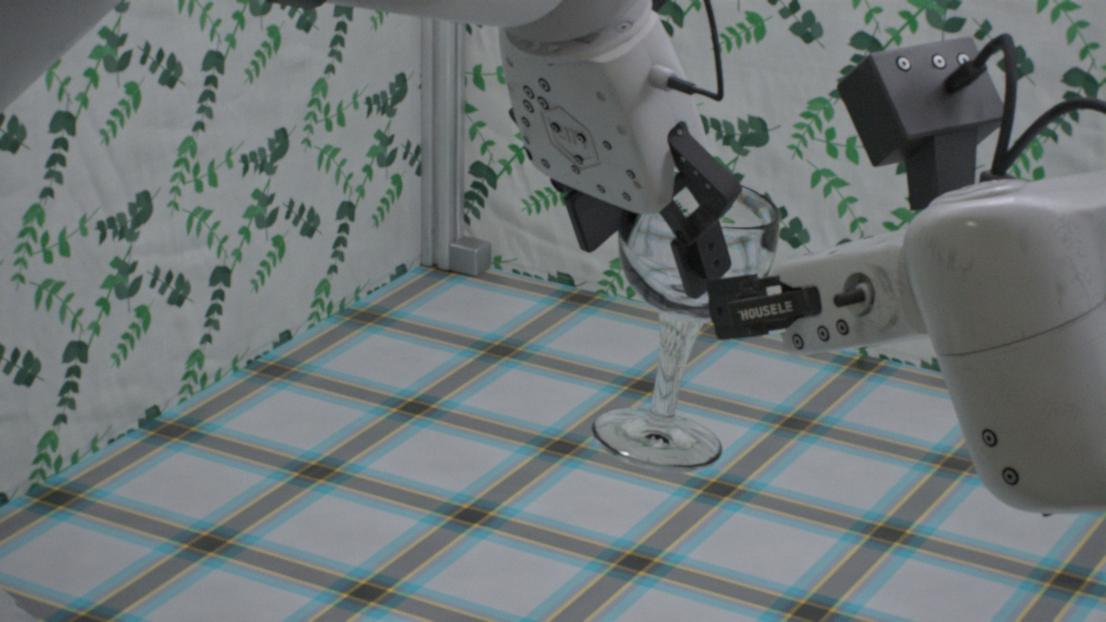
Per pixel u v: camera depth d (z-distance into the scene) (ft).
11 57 2.903
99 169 6.284
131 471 6.418
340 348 7.161
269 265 7.034
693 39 7.141
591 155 4.272
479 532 6.153
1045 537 6.193
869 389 6.979
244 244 6.906
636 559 6.043
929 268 3.456
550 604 5.833
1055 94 6.657
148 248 6.529
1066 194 3.477
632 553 6.070
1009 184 3.469
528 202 7.603
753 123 7.133
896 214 7.003
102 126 6.259
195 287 6.747
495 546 6.088
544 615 5.786
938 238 3.435
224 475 6.408
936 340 3.509
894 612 5.834
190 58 6.517
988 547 6.138
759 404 6.872
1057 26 6.593
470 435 6.654
